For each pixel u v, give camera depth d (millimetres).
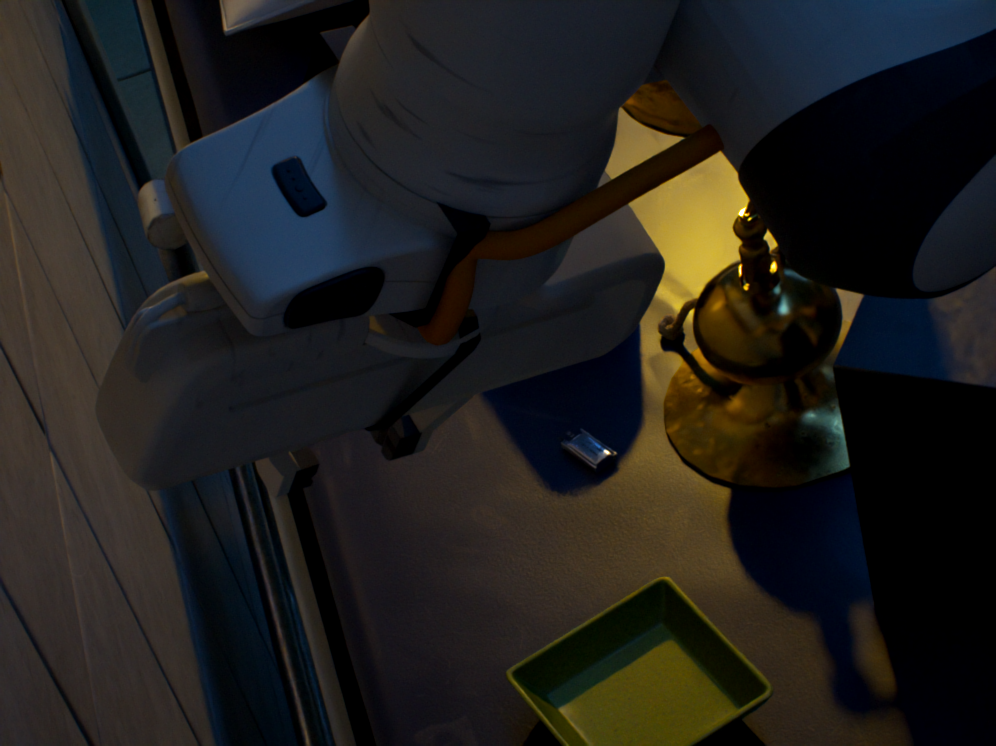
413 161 731
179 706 1282
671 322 1237
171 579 1420
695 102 744
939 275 718
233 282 739
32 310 1233
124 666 1135
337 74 756
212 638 1523
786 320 1127
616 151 1354
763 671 1082
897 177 689
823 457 1158
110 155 1974
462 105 706
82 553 1126
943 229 700
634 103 1043
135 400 798
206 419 800
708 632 1080
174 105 1576
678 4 708
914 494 1051
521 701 1098
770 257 1130
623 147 1355
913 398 992
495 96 700
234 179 752
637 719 1070
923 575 1067
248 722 1562
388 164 736
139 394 796
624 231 853
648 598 1103
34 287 1269
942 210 694
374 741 1175
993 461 1009
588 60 691
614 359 1239
